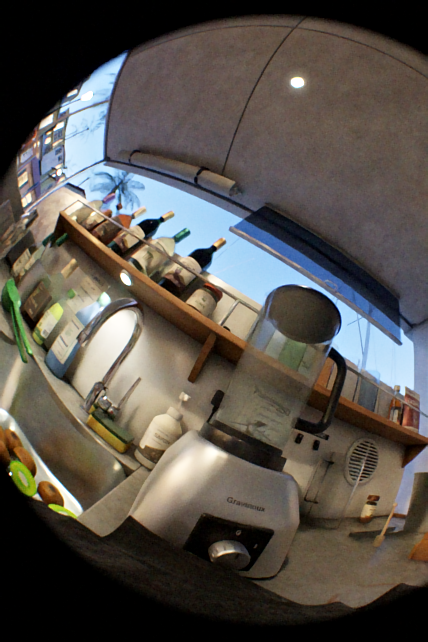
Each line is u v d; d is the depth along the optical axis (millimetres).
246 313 578
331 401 278
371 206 749
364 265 1010
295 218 973
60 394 188
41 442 97
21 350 117
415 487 285
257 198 956
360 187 702
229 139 703
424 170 479
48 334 254
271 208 960
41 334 227
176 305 380
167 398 386
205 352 405
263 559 73
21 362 121
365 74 211
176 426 312
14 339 104
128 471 187
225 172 877
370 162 586
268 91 432
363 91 304
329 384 568
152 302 427
